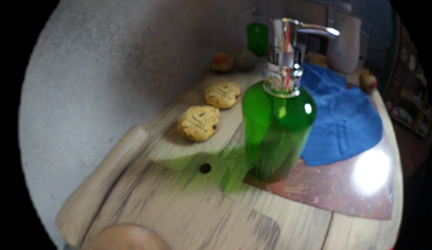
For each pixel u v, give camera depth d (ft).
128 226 0.346
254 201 0.567
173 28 0.938
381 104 0.806
